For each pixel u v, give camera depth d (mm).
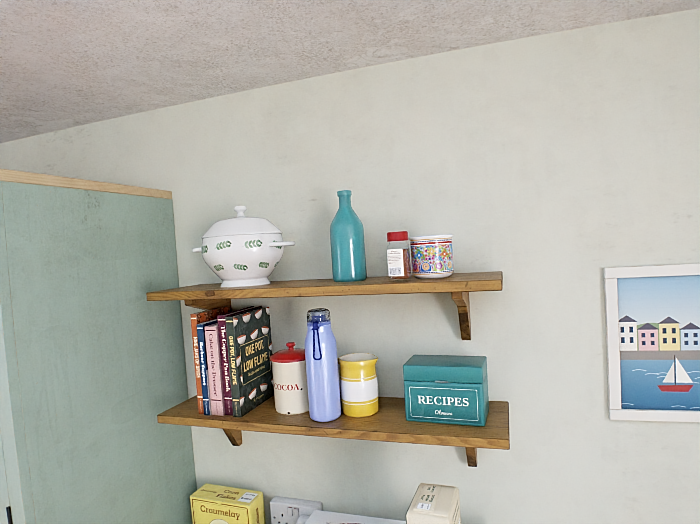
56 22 826
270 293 1026
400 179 1143
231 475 1351
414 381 997
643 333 982
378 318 1181
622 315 994
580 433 1041
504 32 1002
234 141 1287
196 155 1329
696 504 971
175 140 1350
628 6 905
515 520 1097
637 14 941
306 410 1105
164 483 1261
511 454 1093
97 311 1086
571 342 1038
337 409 1042
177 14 837
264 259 1101
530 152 1044
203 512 1243
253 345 1166
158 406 1259
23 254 919
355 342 1204
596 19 958
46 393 949
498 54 1054
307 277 1238
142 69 1071
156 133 1371
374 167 1163
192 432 1387
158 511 1232
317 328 1014
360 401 1044
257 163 1267
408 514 814
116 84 1149
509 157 1059
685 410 963
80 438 1020
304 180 1225
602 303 1013
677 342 962
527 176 1049
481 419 948
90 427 1047
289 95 1226
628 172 983
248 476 1332
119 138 1417
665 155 958
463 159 1092
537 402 1068
